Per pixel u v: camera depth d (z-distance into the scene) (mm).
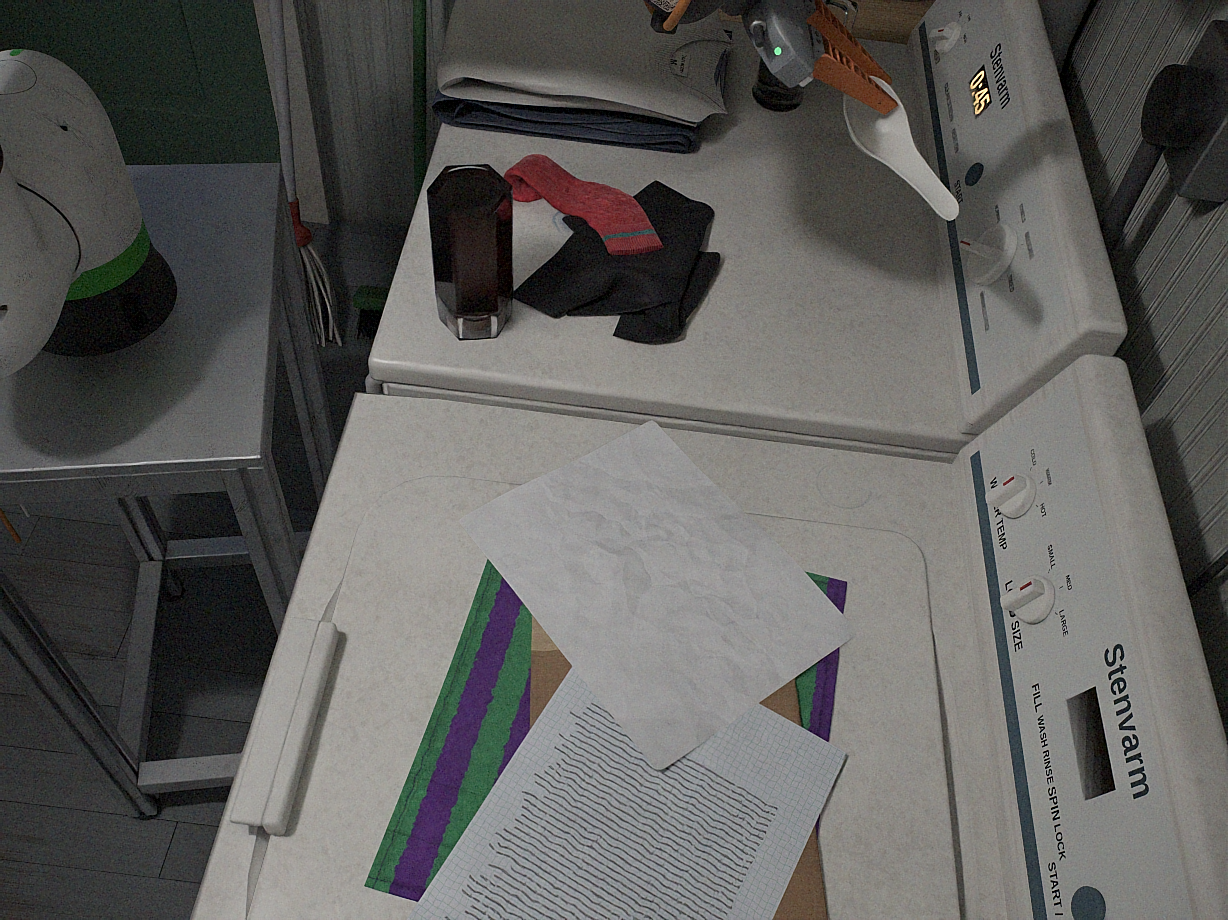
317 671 806
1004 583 880
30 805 1652
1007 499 893
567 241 1146
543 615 870
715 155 1269
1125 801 701
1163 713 700
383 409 998
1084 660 773
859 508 977
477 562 902
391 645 850
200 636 1844
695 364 1066
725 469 991
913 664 880
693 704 832
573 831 768
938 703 862
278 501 1081
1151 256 1082
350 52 2141
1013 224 1058
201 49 2184
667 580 900
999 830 803
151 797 1617
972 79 1231
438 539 912
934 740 841
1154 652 724
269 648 1842
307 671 805
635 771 798
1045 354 949
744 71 1378
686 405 1041
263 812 741
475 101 1233
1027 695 814
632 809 781
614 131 1256
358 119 2267
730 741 818
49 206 843
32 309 804
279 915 724
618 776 794
